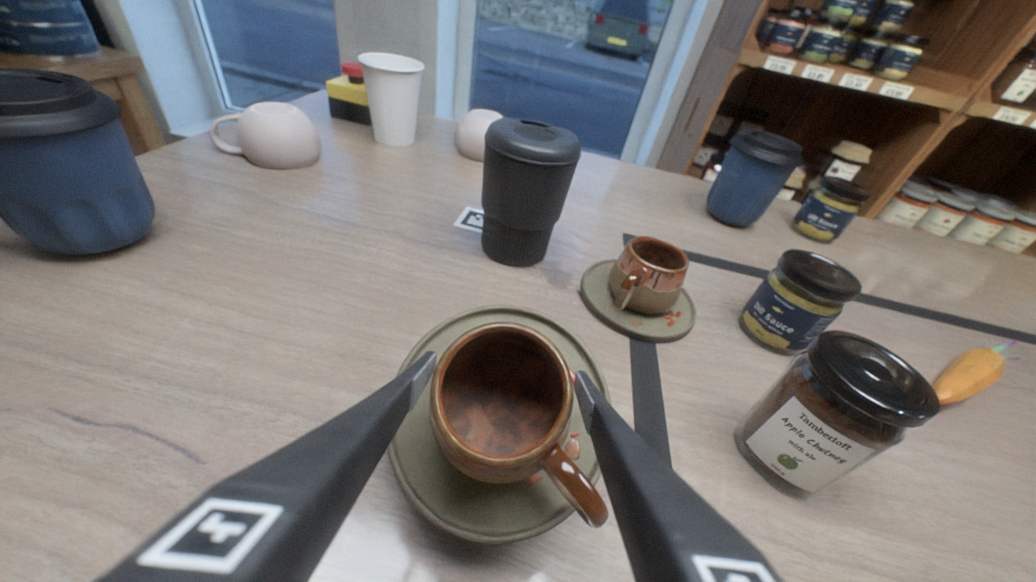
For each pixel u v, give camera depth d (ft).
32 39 2.974
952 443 1.069
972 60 2.813
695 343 1.202
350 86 2.006
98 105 0.915
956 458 1.031
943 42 3.080
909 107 3.199
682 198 2.080
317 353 0.938
